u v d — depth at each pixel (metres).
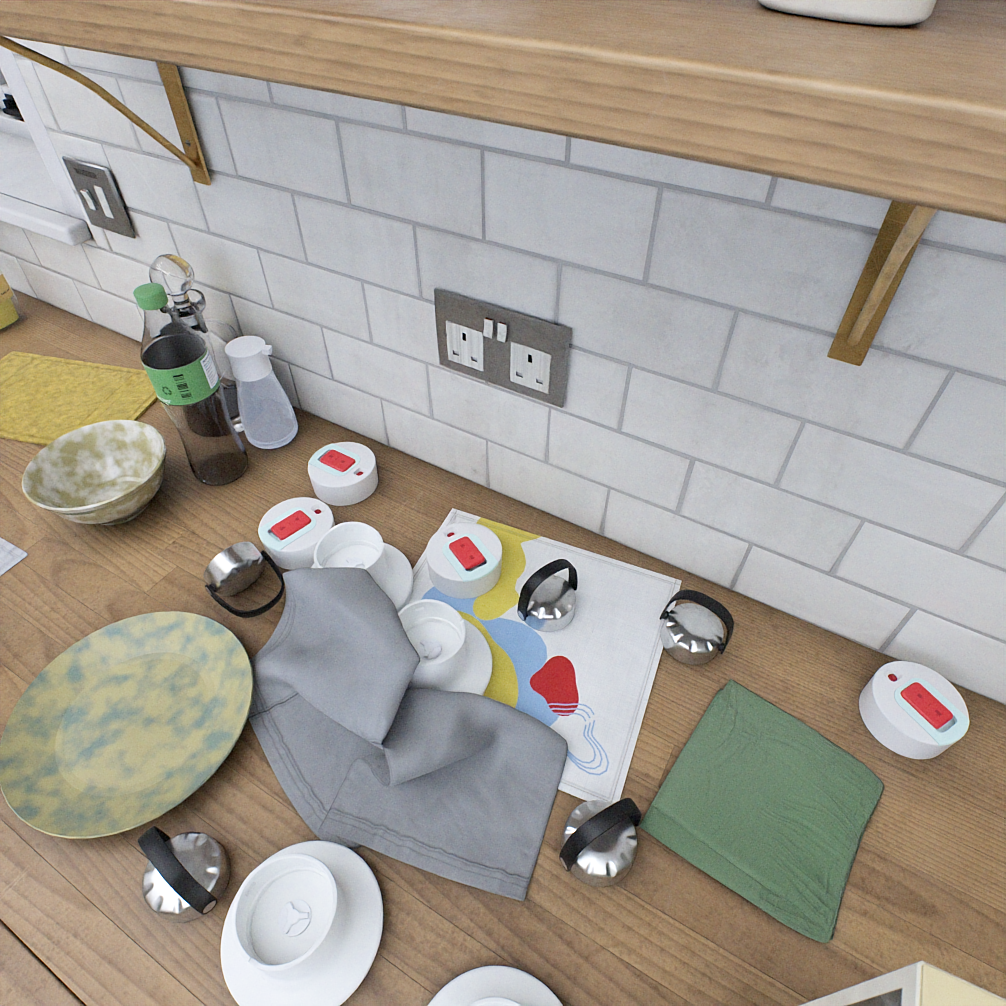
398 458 0.826
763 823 0.518
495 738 0.554
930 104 0.181
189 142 0.656
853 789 0.533
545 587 0.650
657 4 0.276
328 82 0.275
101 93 0.567
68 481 0.749
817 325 0.466
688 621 0.624
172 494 0.777
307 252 0.688
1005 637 0.548
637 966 0.454
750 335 0.496
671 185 0.458
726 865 0.497
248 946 0.420
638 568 0.703
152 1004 0.435
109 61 0.658
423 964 0.454
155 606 0.664
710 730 0.572
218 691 0.590
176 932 0.465
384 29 0.247
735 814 0.523
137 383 0.927
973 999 0.211
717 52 0.211
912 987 0.217
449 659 0.545
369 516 0.755
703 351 0.525
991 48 0.226
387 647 0.522
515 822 0.519
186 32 0.295
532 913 0.477
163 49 0.309
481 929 0.469
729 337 0.508
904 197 0.198
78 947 0.457
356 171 0.588
